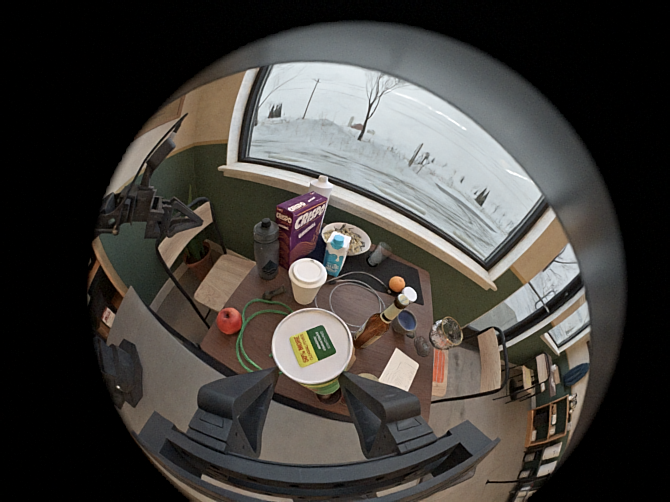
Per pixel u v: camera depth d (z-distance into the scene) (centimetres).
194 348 58.1
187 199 66.5
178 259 81.8
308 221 43.1
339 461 23.7
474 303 99.2
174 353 21.5
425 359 49.5
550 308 87.9
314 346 12.4
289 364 11.1
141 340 15.4
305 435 25.8
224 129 39.1
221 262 70.6
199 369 23.7
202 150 46.1
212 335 30.5
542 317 96.5
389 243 83.3
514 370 175.5
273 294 42.5
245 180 66.7
